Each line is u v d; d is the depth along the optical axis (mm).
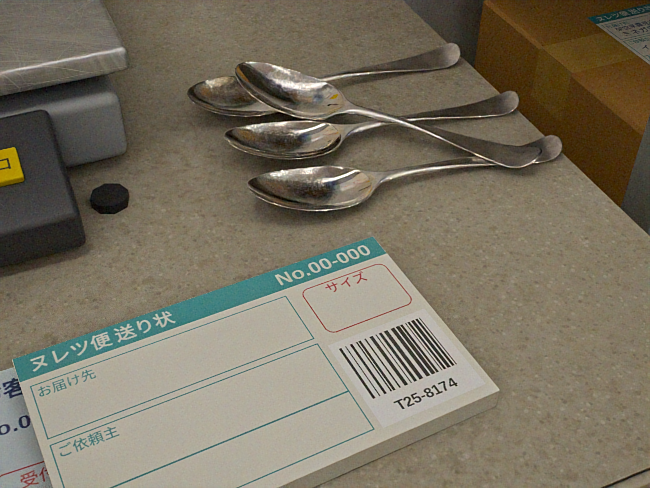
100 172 522
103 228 485
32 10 515
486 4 839
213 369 395
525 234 484
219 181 517
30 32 495
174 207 499
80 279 455
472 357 403
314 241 478
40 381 389
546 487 366
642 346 424
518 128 560
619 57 762
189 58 620
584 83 733
